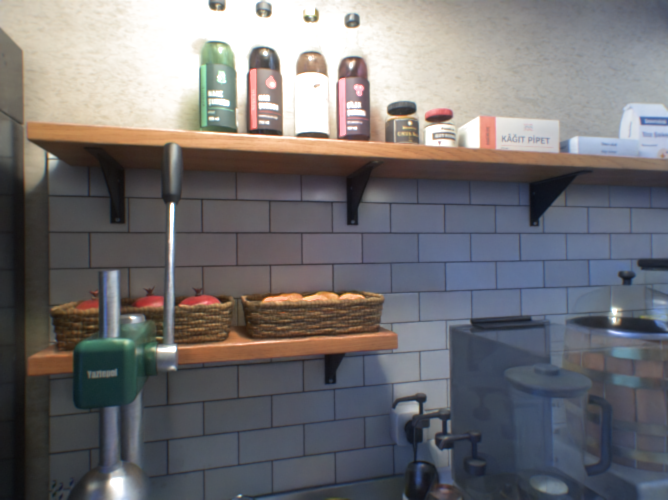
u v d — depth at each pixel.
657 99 1.310
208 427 0.962
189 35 0.970
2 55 0.777
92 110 0.918
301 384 1.016
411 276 1.091
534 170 1.003
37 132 0.703
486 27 1.164
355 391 1.050
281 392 1.004
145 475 0.577
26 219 0.885
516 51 1.187
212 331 0.787
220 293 0.972
